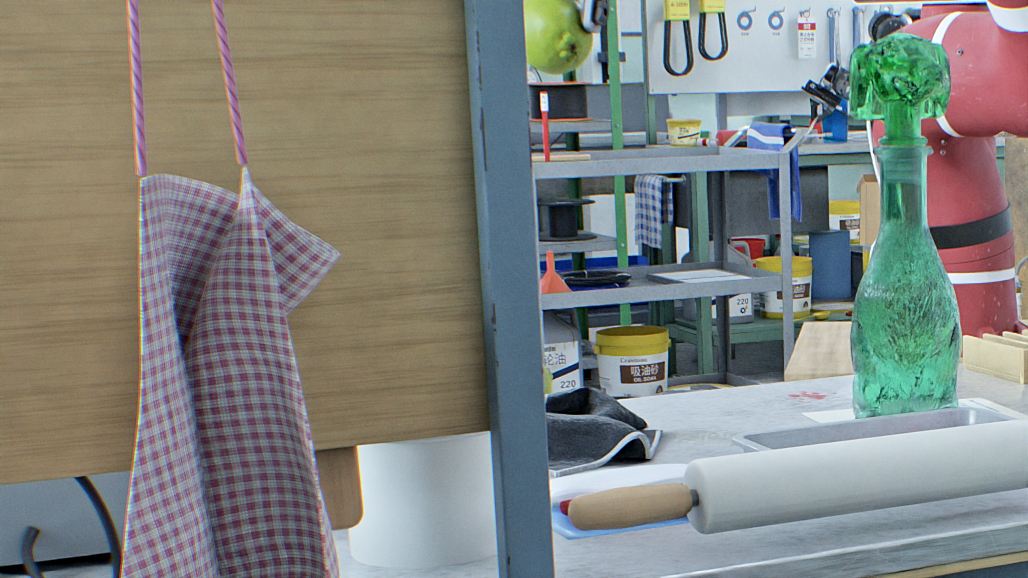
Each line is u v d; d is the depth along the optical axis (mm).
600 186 6955
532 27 1436
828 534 1286
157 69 1008
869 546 1258
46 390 1011
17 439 1009
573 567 1212
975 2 2152
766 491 1242
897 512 1345
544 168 4620
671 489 1228
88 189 1003
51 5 977
